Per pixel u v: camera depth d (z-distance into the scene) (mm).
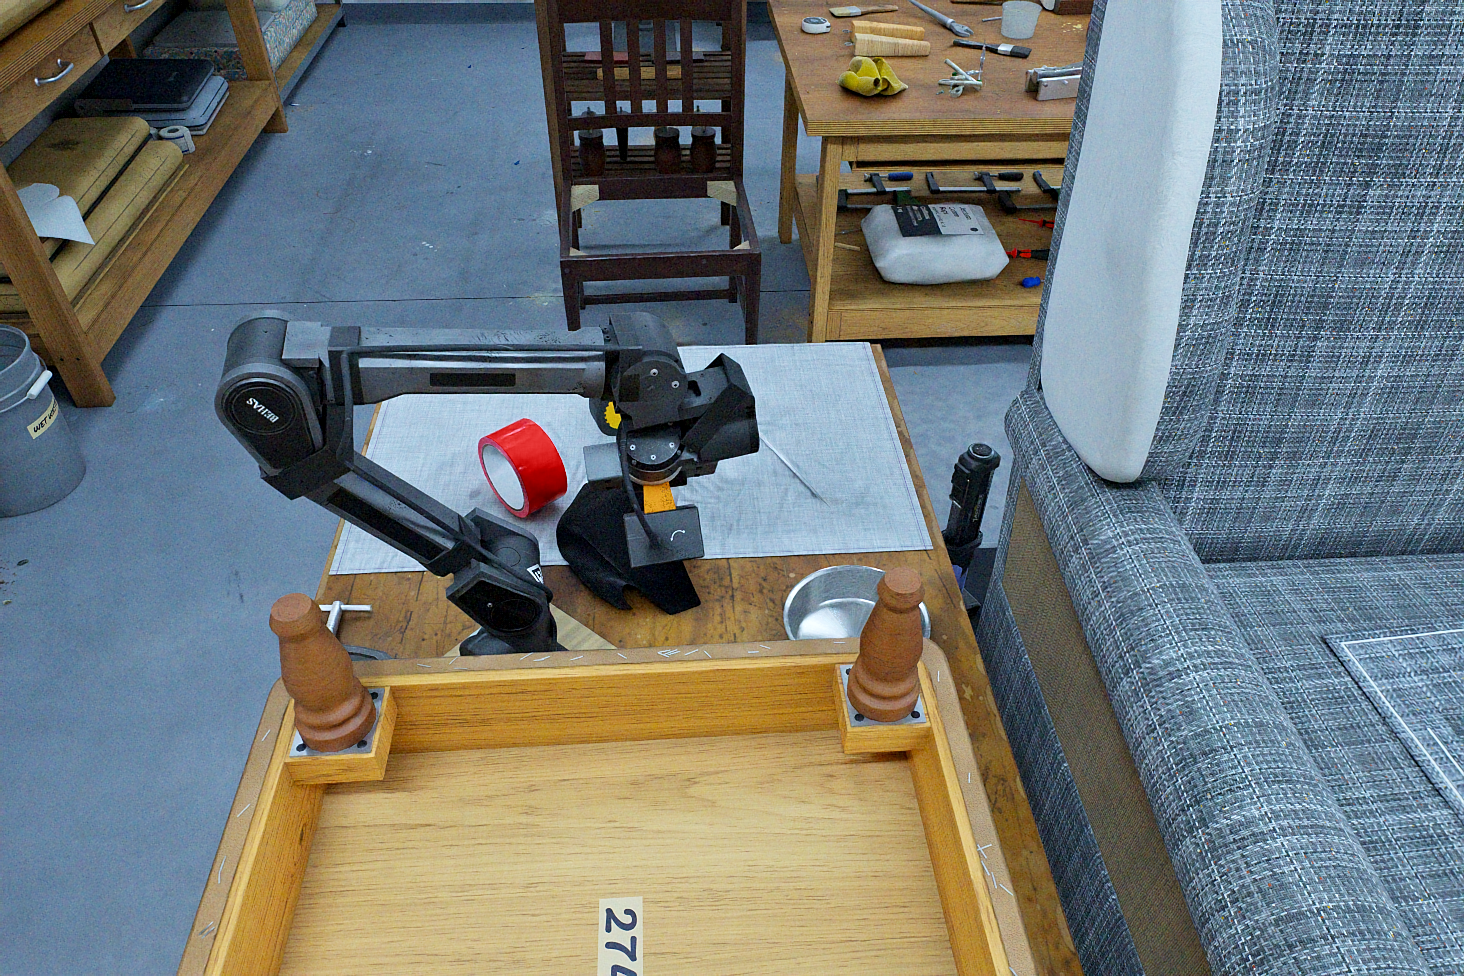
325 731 684
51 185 2824
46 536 2358
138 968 1630
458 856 730
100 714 1992
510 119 4251
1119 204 811
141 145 3211
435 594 1095
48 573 2271
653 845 739
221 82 3760
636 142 4098
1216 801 712
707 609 1086
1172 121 695
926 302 2806
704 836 745
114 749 1933
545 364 756
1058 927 833
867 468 1263
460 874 720
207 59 3741
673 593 1063
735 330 3070
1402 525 1085
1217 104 688
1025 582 1133
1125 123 814
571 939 687
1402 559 1089
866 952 684
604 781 778
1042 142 2498
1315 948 624
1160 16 743
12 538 2351
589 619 1072
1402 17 801
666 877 721
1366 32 804
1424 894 795
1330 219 883
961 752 702
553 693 758
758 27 5209
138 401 2750
